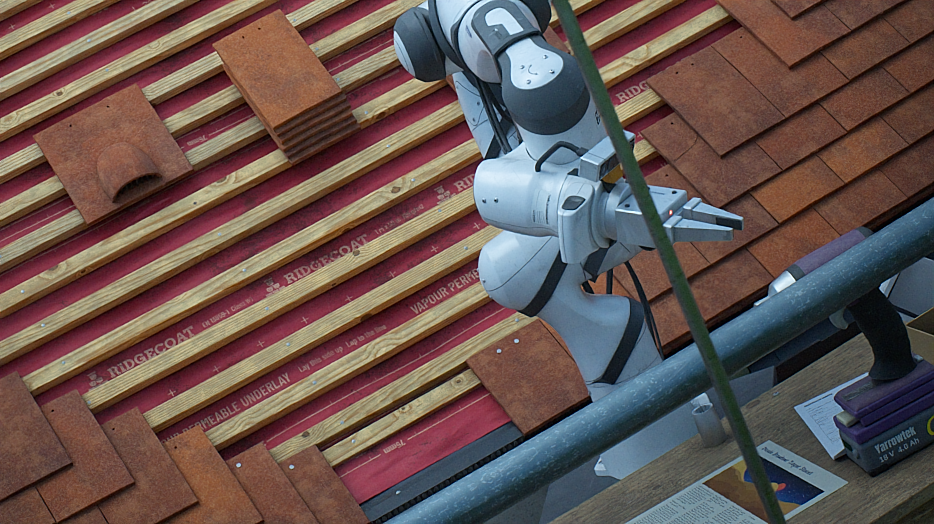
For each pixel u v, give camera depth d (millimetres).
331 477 4209
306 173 4723
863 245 2281
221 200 4678
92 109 4826
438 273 4499
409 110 4790
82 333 4520
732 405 720
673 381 2205
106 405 4397
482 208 2682
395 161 4709
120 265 4621
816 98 4608
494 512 2157
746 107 4622
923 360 2496
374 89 4833
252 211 4635
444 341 4429
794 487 2537
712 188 4502
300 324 4483
